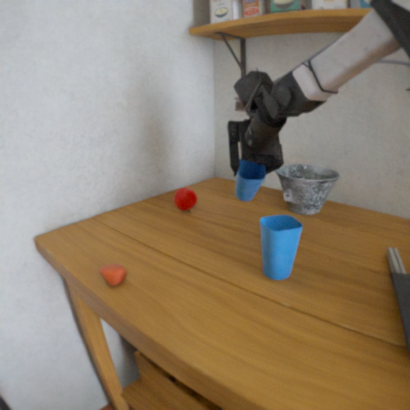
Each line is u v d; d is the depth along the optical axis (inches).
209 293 19.16
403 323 13.31
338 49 15.15
